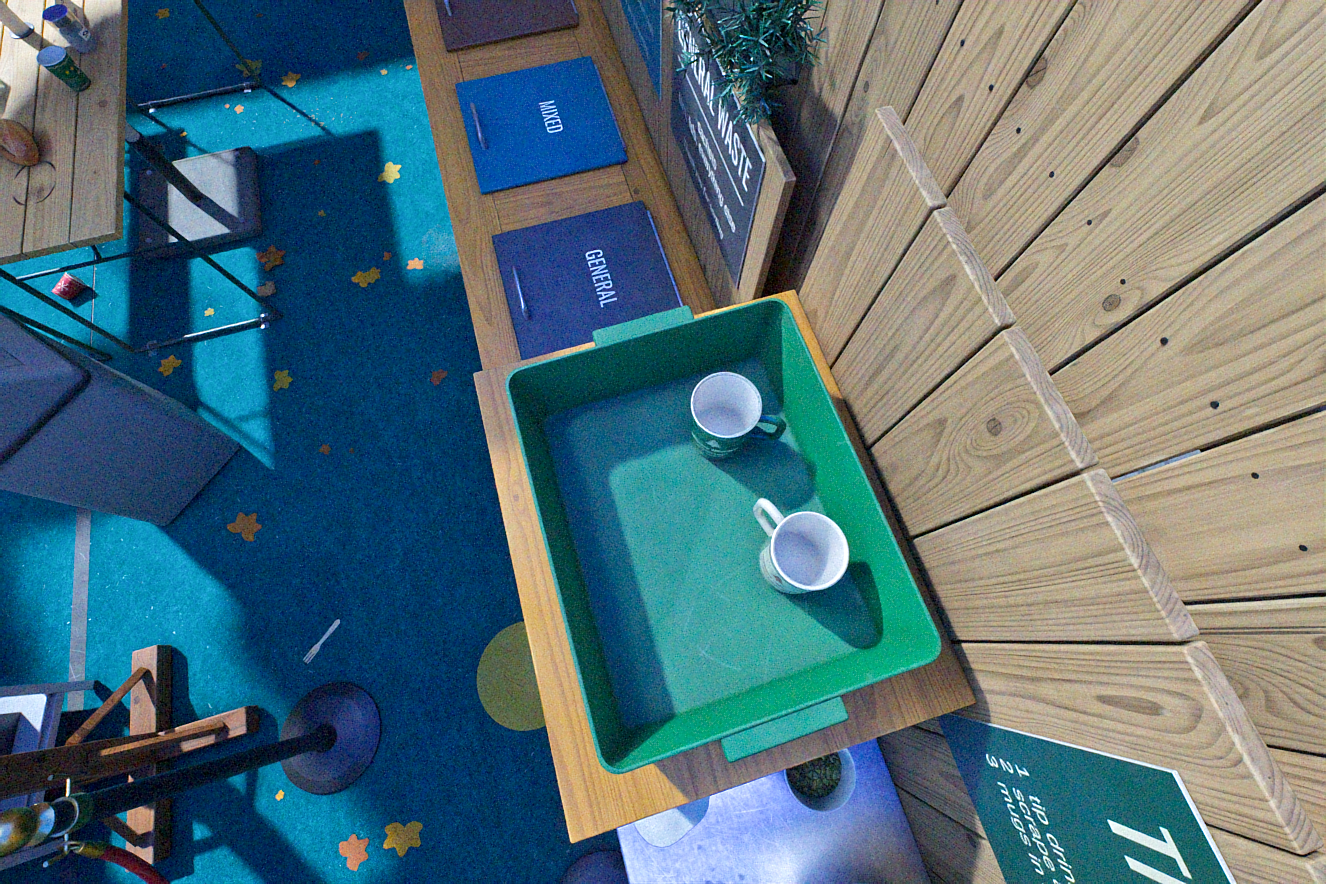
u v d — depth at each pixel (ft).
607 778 1.967
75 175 5.194
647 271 4.136
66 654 6.140
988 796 2.139
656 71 3.882
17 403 4.686
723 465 2.332
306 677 6.066
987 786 2.126
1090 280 1.461
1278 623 1.246
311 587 6.380
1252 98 1.044
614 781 1.964
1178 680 1.221
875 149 1.752
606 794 1.951
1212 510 1.319
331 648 6.164
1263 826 1.124
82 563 6.464
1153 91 1.201
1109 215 1.365
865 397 2.260
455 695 6.009
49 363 4.837
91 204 5.083
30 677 6.062
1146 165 1.253
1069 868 1.764
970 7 1.594
